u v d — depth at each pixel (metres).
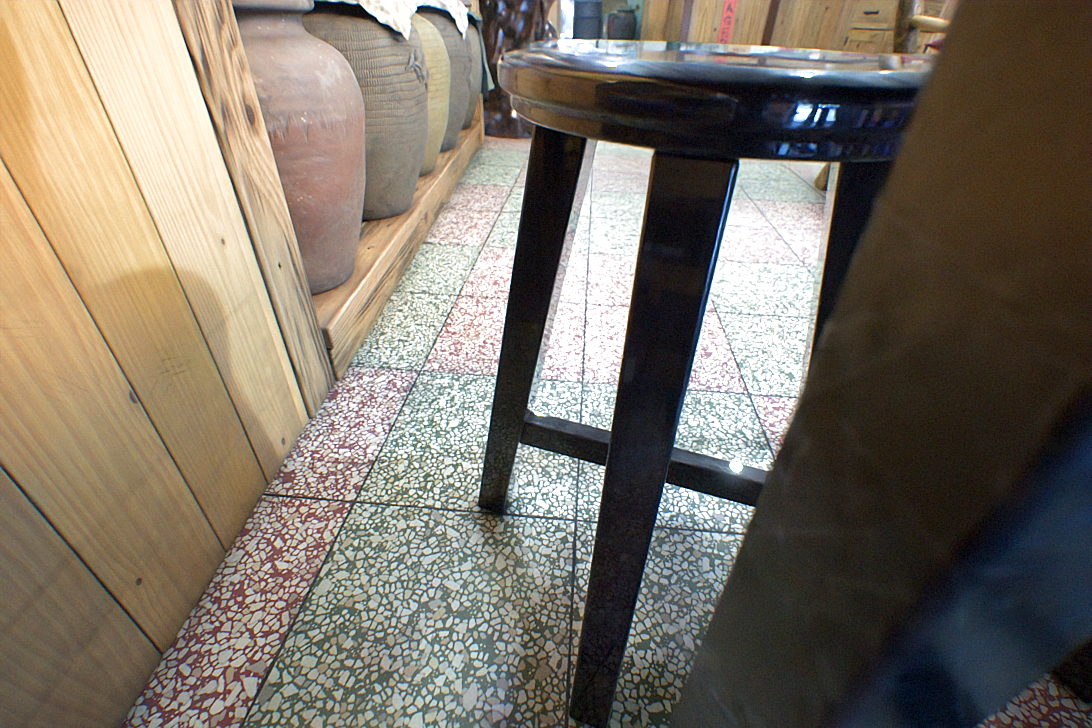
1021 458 0.065
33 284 0.365
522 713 0.474
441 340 1.002
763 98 0.212
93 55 0.407
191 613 0.541
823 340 0.103
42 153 0.369
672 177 0.259
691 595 0.576
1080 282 0.058
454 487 0.695
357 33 0.977
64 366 0.391
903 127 0.222
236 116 0.582
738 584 0.145
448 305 1.122
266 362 0.670
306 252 0.838
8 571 0.354
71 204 0.393
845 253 0.351
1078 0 0.057
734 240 1.511
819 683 0.110
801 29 4.204
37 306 0.369
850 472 0.097
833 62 0.315
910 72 0.230
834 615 0.104
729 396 0.883
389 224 1.221
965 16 0.070
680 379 0.301
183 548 0.526
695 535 0.643
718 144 0.232
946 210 0.074
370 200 1.189
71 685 0.405
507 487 0.623
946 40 0.073
